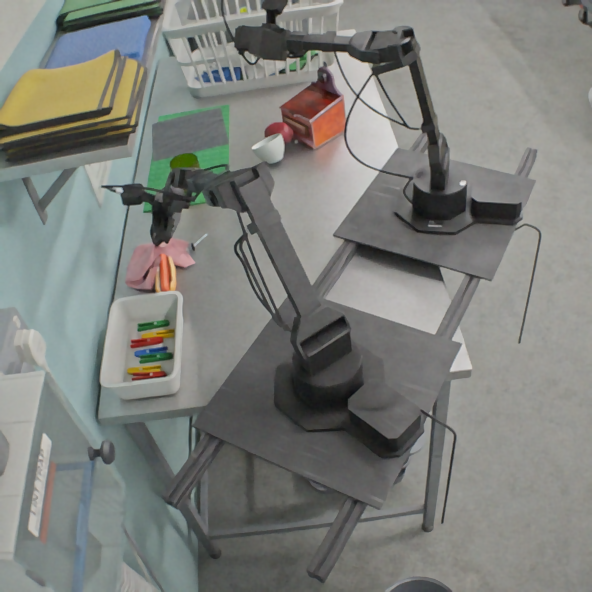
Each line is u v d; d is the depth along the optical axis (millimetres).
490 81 3670
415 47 1236
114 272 1554
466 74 3751
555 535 1824
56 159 931
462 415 2165
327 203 1633
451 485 1991
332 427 1132
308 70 2044
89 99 941
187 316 1417
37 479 654
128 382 1218
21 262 1036
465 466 2031
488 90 3599
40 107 951
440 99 3572
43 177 1173
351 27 4371
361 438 1110
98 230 1471
